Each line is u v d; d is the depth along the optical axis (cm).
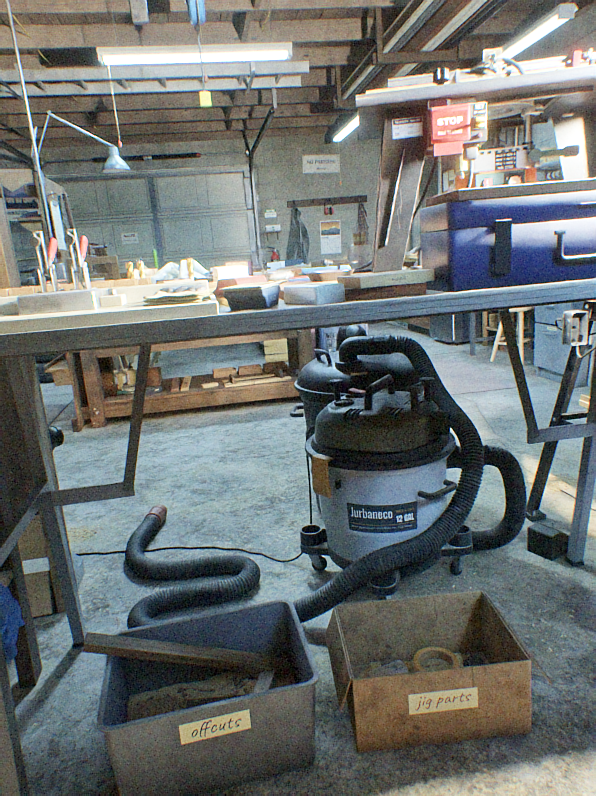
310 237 820.8
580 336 191.5
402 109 122.6
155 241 788.6
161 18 432.2
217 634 141.4
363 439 163.6
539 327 423.2
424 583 183.2
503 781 115.7
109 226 776.0
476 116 118.7
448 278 99.9
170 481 286.4
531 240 100.0
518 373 158.0
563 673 142.2
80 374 402.3
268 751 118.5
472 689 122.6
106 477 299.3
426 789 115.2
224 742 115.7
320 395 212.5
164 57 380.3
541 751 121.7
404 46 411.7
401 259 127.7
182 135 774.1
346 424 166.2
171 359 654.8
